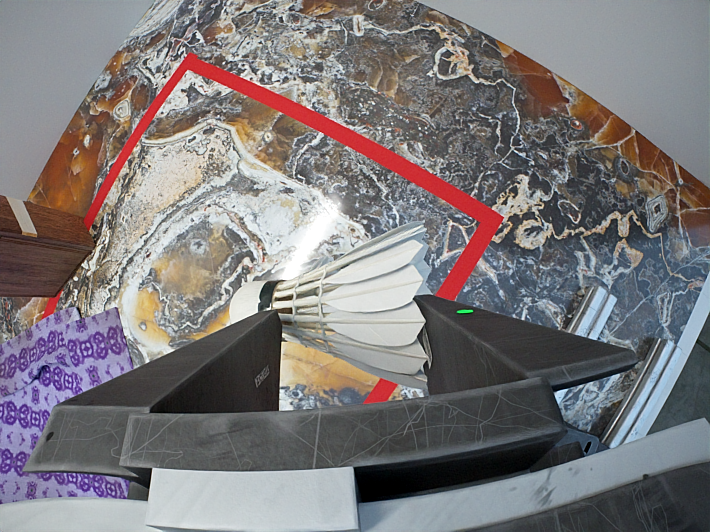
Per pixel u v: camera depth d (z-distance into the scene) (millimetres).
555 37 374
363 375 428
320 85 457
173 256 456
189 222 457
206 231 455
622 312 408
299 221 446
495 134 435
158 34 488
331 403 428
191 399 58
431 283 429
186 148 466
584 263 416
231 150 460
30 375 447
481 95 440
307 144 452
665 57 299
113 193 471
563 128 429
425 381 125
